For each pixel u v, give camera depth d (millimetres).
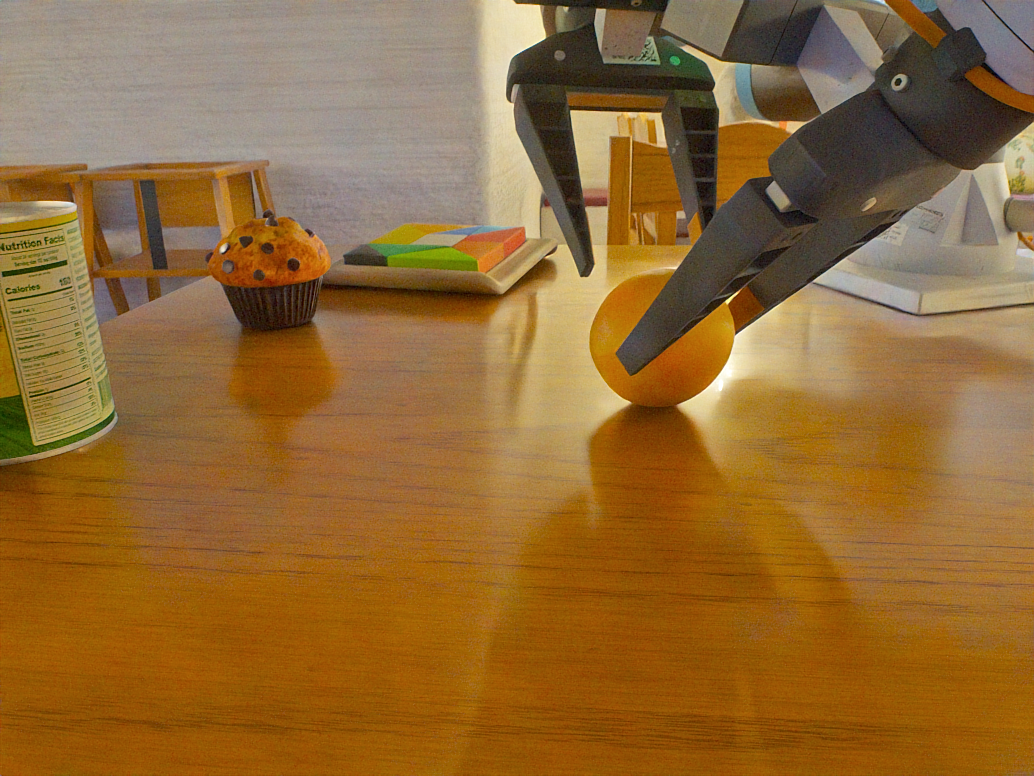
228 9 2108
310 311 534
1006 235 584
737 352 465
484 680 202
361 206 2258
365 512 287
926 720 186
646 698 195
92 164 2290
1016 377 417
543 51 415
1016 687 195
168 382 427
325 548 264
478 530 274
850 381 415
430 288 619
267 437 354
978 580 240
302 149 2217
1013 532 267
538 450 337
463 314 558
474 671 205
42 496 301
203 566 254
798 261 355
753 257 266
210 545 266
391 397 401
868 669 203
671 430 356
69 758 178
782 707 191
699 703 193
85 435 348
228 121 2212
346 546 265
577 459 328
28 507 293
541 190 4154
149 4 2123
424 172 2205
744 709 191
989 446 334
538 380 423
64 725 187
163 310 583
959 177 575
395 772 174
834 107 256
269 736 184
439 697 196
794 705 192
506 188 2611
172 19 2130
